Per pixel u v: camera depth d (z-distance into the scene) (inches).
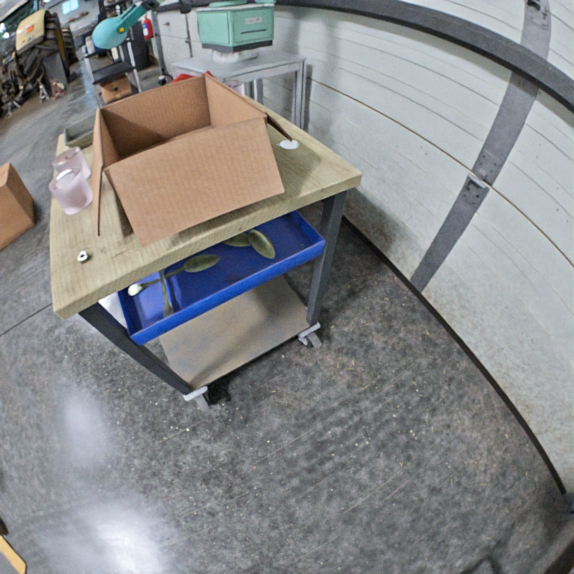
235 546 26.64
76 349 40.57
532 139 19.09
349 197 50.80
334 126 44.19
